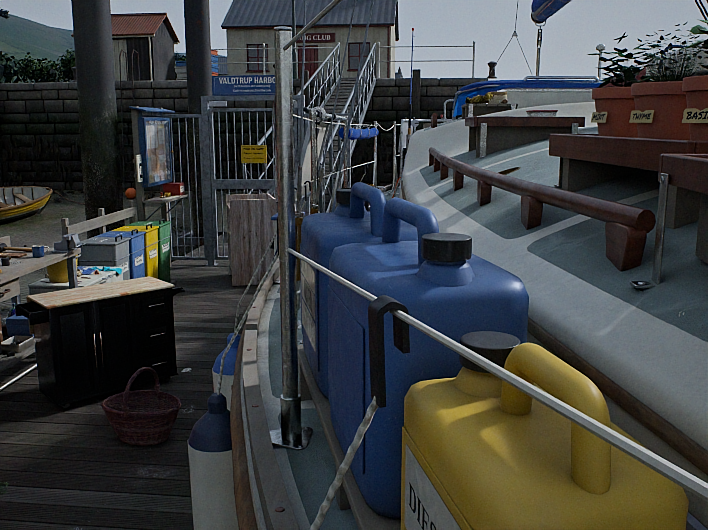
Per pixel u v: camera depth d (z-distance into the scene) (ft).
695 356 2.081
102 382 14.792
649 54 3.780
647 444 2.027
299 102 27.496
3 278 14.177
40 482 11.480
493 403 1.887
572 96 12.608
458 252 2.313
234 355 7.008
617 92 4.059
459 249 2.311
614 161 3.556
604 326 2.517
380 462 2.374
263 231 25.288
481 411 1.835
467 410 1.842
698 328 2.205
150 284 15.627
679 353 2.136
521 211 4.221
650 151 3.159
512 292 2.334
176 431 13.442
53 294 14.718
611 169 4.390
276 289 7.811
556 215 4.032
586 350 2.459
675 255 2.781
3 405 14.648
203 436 5.157
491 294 2.312
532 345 1.730
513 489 1.457
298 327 6.006
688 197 3.037
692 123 3.167
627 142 3.399
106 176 24.951
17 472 11.805
